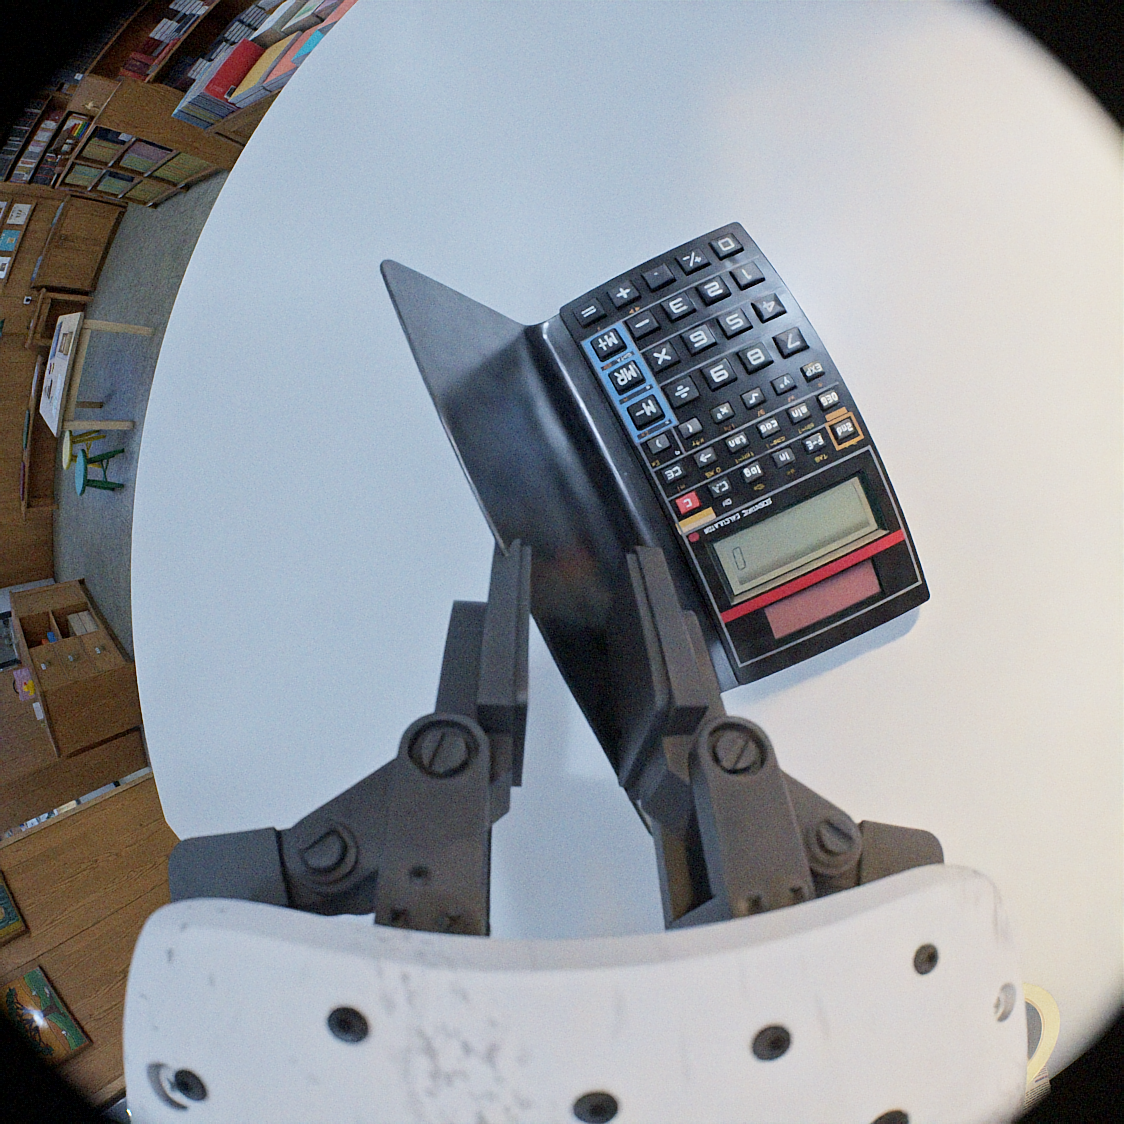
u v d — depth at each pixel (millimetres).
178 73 677
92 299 2086
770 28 96
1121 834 85
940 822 133
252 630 235
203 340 228
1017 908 115
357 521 197
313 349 195
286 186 192
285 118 189
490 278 163
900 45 72
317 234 187
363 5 154
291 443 206
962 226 98
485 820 51
